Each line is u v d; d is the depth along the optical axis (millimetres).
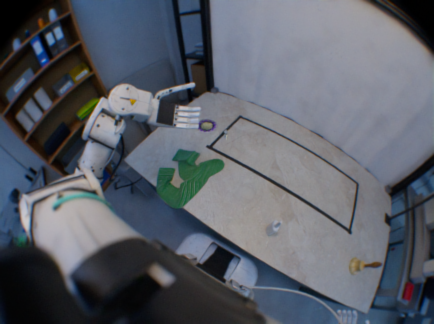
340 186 595
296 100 673
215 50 648
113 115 285
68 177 147
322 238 500
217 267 579
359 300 352
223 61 702
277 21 348
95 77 729
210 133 737
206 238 877
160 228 1279
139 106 297
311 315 878
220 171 638
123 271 64
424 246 205
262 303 984
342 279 415
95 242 72
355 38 205
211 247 849
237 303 87
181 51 900
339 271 432
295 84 596
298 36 367
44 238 55
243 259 818
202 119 782
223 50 632
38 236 55
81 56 532
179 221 1306
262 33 444
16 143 389
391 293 275
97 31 495
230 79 801
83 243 66
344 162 657
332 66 389
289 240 507
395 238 1049
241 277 772
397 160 428
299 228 524
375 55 197
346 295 379
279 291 1019
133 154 700
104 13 379
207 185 611
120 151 922
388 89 259
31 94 339
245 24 431
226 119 784
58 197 80
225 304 77
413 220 356
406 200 444
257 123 768
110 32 608
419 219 303
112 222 100
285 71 565
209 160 658
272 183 608
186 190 583
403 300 189
